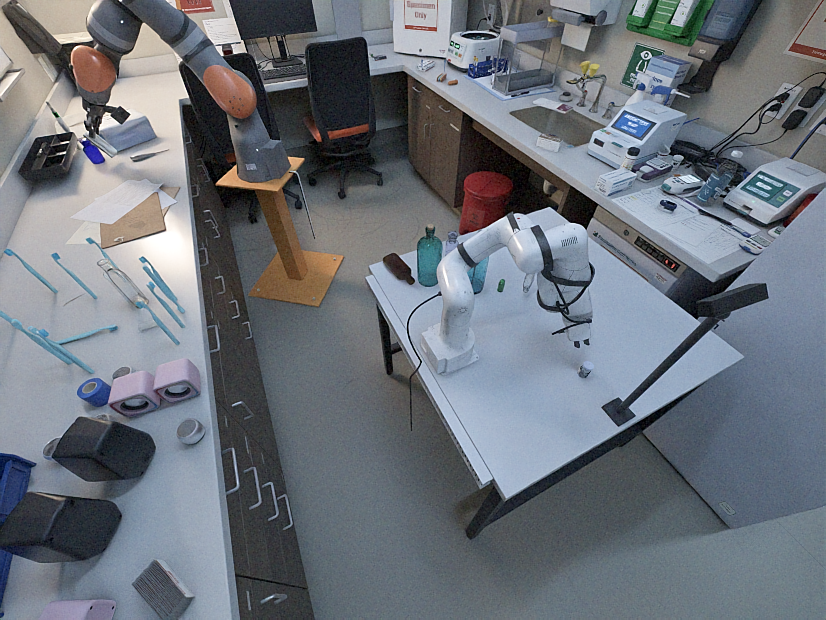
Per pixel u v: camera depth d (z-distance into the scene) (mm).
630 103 1749
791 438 1097
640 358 1052
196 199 1744
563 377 1012
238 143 1635
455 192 2619
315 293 2261
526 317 1158
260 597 809
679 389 985
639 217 1348
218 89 1424
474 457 872
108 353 958
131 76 2472
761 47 1400
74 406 858
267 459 1304
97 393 831
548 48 2283
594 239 1624
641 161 1603
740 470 1280
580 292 879
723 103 1566
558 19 1911
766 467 1194
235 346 1445
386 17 2904
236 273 2144
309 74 2315
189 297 1091
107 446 665
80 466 661
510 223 839
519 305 1192
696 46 1497
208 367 946
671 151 1660
